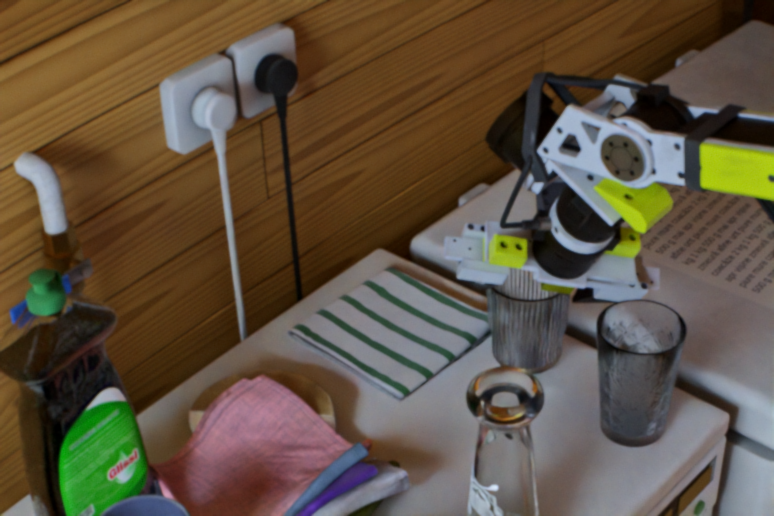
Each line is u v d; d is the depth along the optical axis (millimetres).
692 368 1381
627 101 1100
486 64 1637
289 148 1419
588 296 1283
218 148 1284
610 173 1060
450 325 1401
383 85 1497
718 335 1415
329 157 1480
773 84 1824
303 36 1353
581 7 1747
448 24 1539
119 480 1160
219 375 1354
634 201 1090
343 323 1400
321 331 1387
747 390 1356
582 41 1788
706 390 1378
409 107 1554
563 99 1135
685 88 1804
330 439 1262
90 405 1088
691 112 1060
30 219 1172
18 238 1171
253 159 1381
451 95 1609
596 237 1145
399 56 1495
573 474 1263
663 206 1098
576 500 1239
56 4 1079
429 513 1224
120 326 1334
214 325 1453
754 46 1909
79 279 1174
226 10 1247
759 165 976
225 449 1260
